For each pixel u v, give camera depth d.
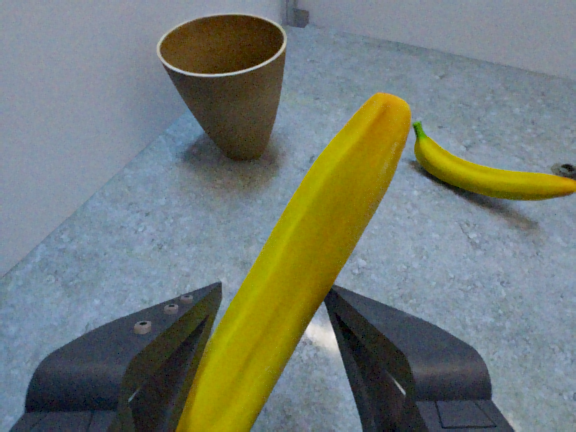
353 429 0.254
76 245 0.358
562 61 0.534
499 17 0.526
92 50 0.333
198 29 0.365
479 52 0.580
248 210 0.386
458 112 0.497
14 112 0.289
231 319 0.122
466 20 0.551
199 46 0.378
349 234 0.107
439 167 0.390
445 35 0.584
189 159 0.440
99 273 0.338
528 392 0.268
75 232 0.369
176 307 0.094
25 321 0.308
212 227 0.372
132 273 0.337
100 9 0.325
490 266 0.339
